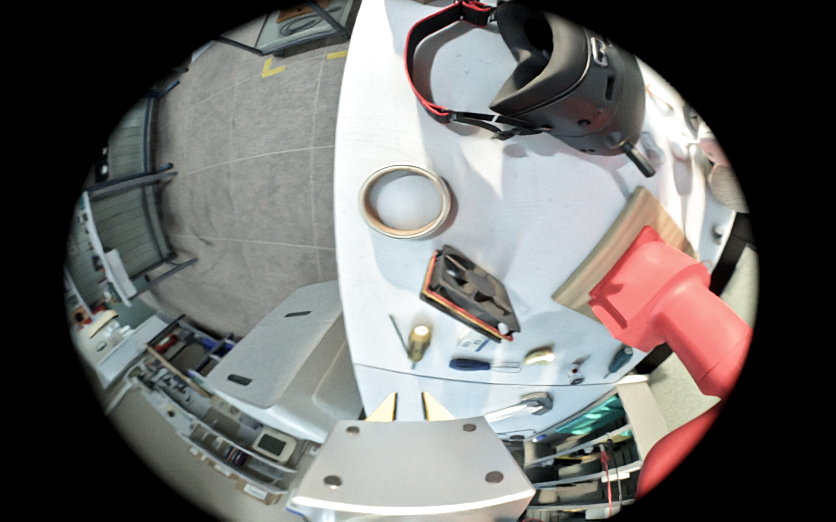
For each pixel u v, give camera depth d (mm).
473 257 240
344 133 179
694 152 77
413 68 127
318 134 756
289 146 798
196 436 1103
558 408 439
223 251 1261
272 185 930
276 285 1339
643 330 154
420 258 252
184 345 2124
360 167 201
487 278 237
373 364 401
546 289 245
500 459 52
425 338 281
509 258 232
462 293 156
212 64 401
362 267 272
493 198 198
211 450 1040
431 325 311
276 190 944
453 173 191
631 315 149
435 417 115
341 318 796
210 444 1100
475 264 235
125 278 697
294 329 773
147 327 2097
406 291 282
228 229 1139
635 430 221
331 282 1166
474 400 438
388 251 253
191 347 2209
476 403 448
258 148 809
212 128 724
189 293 1759
